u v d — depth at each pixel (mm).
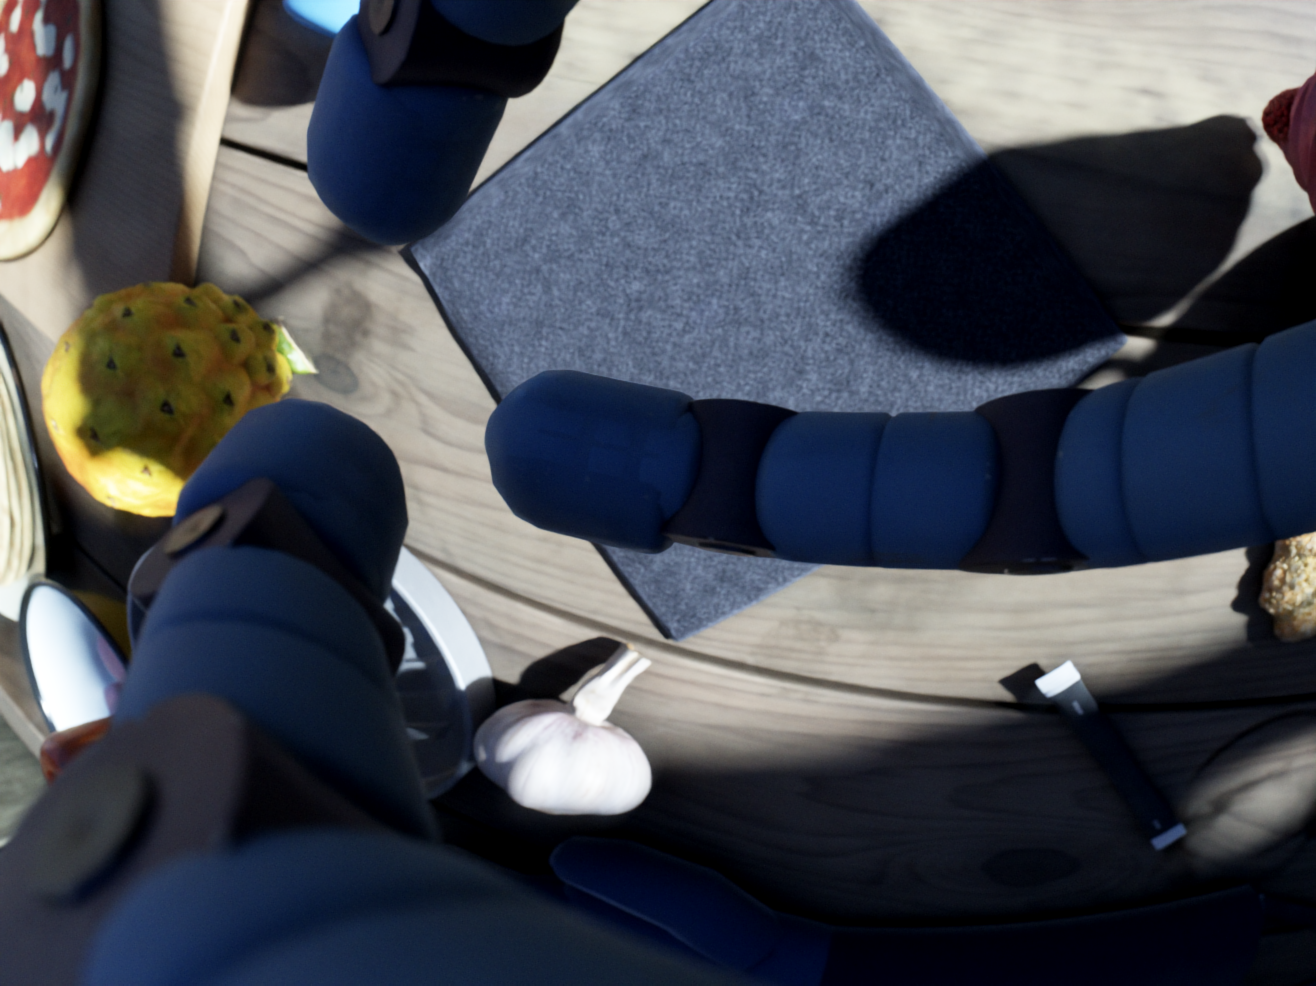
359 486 56
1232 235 195
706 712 193
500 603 217
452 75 71
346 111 73
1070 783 157
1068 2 224
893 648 188
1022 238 208
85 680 216
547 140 246
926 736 176
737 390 216
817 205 224
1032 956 116
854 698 186
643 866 160
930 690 181
